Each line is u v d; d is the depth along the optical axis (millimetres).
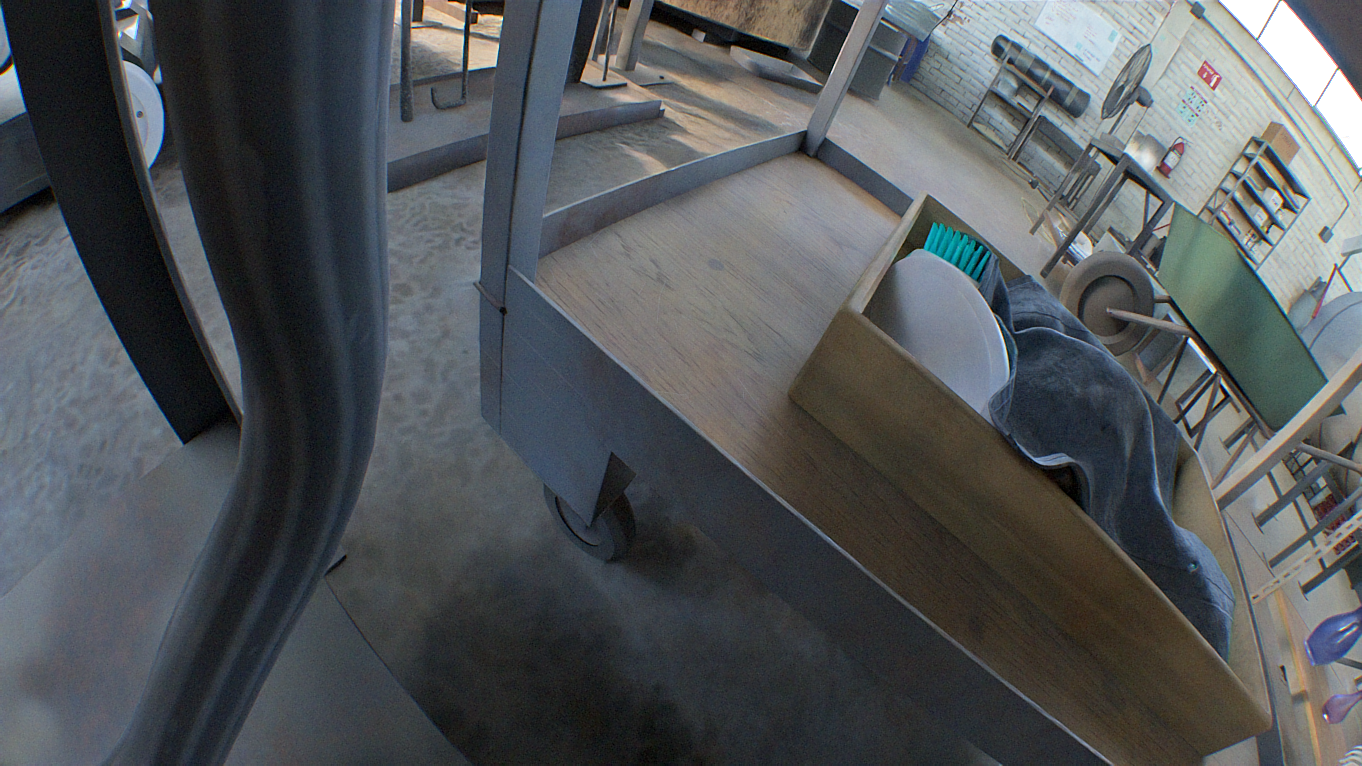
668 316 310
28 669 76
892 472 285
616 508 377
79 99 77
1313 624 1170
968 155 3147
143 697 79
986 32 4542
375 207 76
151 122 409
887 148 1984
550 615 388
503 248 236
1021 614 258
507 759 301
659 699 375
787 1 2019
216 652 91
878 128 2222
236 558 95
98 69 80
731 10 1943
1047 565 249
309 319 73
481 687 328
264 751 143
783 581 237
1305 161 2747
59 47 58
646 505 493
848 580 211
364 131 62
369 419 109
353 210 69
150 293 151
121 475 256
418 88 813
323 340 79
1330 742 414
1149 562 288
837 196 573
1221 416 2419
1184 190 3940
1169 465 425
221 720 93
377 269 85
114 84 76
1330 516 969
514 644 360
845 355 268
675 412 222
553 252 309
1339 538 574
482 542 403
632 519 390
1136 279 1171
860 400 276
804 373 289
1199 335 1024
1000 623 248
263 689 160
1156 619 216
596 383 244
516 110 188
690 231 386
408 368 479
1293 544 1120
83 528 137
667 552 468
